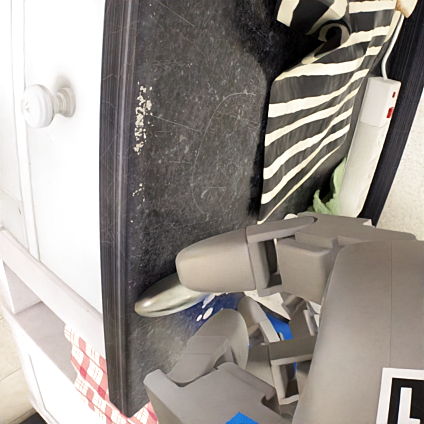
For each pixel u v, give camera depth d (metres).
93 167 0.251
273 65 0.259
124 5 0.151
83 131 0.246
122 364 0.263
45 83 0.258
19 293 1.086
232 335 0.129
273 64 0.258
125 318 0.236
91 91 0.227
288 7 0.219
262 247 0.144
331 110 0.361
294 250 0.122
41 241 0.347
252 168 0.297
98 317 0.318
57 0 0.221
